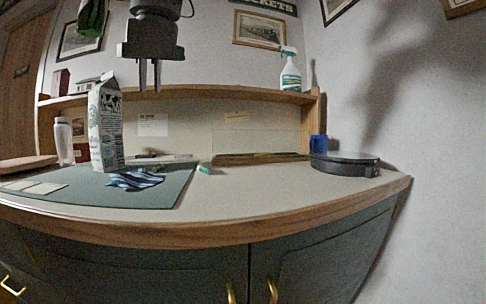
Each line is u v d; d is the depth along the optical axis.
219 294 0.167
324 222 0.168
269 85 0.691
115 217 0.114
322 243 0.197
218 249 0.155
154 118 0.554
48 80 0.359
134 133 0.538
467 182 0.124
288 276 0.191
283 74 0.592
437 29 0.132
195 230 0.126
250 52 0.643
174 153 0.597
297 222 0.155
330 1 0.442
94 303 0.109
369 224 0.234
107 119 0.251
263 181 0.263
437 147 0.199
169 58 0.192
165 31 0.165
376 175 0.253
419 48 0.197
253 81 0.668
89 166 0.296
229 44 0.613
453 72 0.133
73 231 0.089
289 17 0.663
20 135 0.367
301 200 0.181
